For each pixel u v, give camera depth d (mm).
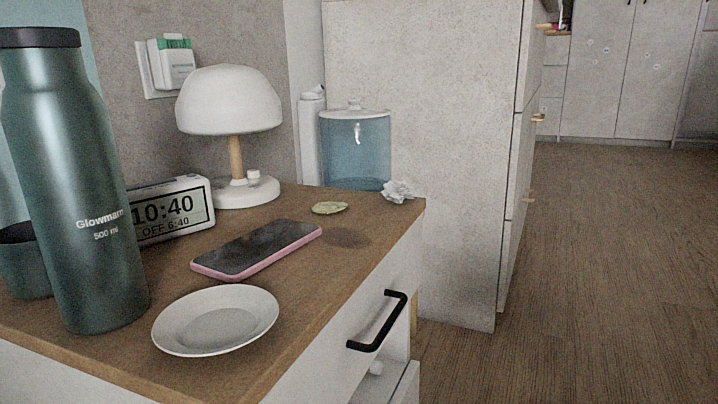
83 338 355
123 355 333
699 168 2645
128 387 319
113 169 341
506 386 989
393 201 652
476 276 1137
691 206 2038
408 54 1026
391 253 551
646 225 1841
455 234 1123
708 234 1736
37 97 296
